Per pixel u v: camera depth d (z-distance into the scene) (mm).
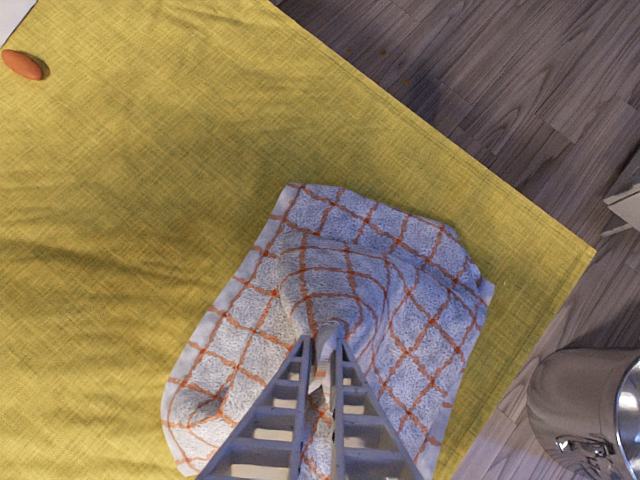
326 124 321
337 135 320
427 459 264
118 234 287
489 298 289
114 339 270
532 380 1042
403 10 1303
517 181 1189
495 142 1215
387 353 237
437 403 250
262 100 322
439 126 1212
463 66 1270
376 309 202
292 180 307
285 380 142
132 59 321
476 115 1232
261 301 257
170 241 289
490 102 1247
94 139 302
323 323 165
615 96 1289
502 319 295
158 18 331
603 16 1361
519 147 1217
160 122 310
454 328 254
